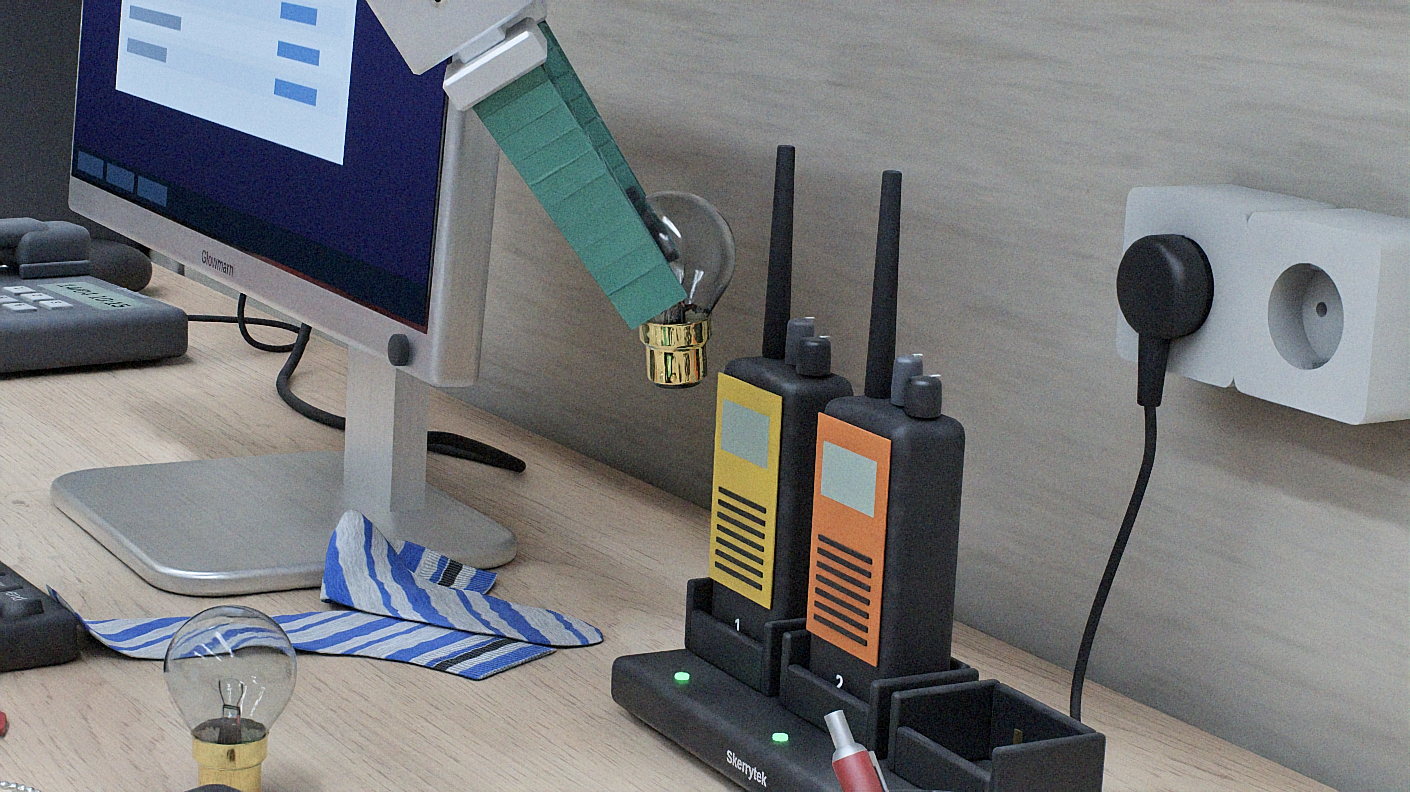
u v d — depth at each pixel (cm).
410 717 103.0
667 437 144.3
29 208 204.7
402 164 106.5
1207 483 107.8
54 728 99.7
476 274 104.2
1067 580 115.9
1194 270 99.2
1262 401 104.8
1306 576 103.3
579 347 152.1
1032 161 116.0
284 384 159.4
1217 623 107.9
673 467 144.0
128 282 188.0
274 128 118.8
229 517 126.5
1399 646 99.4
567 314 153.0
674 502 138.3
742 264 136.7
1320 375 95.3
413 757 98.5
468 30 87.8
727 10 136.2
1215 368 99.9
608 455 150.1
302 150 115.8
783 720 97.3
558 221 90.9
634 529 132.6
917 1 122.3
